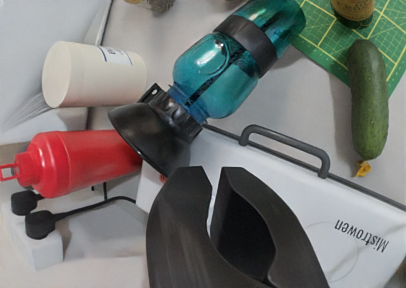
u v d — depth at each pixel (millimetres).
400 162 274
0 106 372
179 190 127
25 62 387
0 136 390
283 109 353
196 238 99
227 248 149
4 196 446
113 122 256
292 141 282
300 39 324
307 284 85
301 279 87
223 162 319
